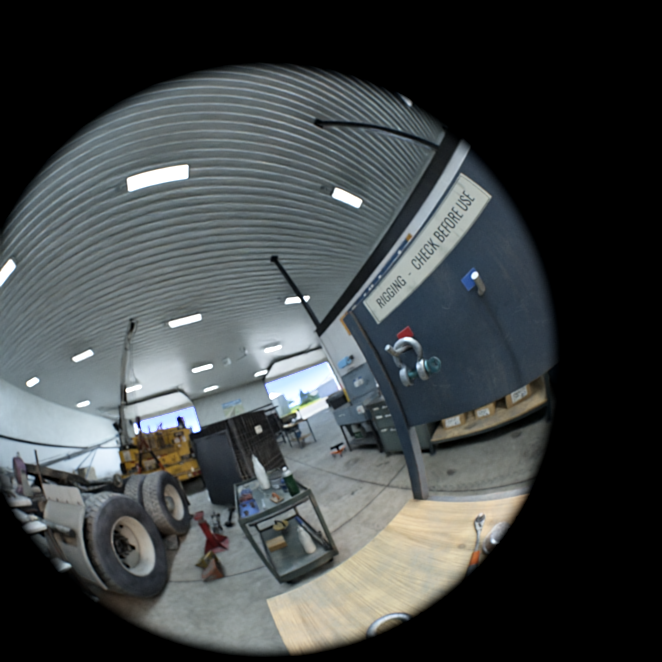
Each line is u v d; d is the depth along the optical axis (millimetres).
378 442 2045
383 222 3970
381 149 1191
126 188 1247
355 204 3101
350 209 3446
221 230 3289
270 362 14292
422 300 224
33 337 1729
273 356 13270
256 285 5673
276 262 4635
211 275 4502
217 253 3886
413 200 866
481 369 124
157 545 700
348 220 3873
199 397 15891
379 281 308
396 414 334
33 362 2151
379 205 3247
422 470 259
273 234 3911
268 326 8712
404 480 1058
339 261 5761
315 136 1246
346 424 2736
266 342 10432
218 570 597
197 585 409
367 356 399
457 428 860
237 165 1830
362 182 2444
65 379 4252
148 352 6322
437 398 228
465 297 133
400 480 1104
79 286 2252
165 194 1859
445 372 206
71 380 4582
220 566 698
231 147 1384
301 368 19582
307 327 10693
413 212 977
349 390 3220
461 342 163
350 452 2693
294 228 3883
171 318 5307
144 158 878
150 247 2798
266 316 7791
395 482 1131
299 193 2819
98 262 2205
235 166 1843
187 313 5468
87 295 2638
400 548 120
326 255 5275
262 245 4169
